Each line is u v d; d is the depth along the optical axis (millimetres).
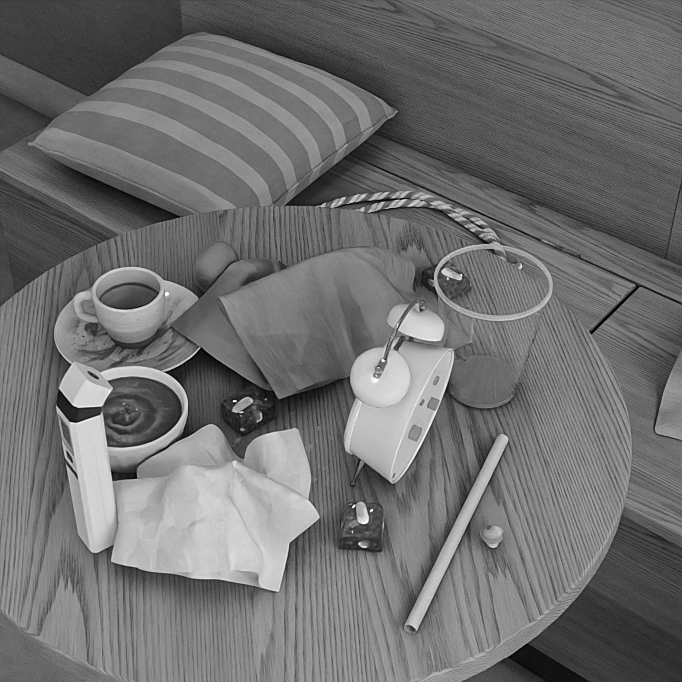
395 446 1047
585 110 1825
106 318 1198
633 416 1635
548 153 1904
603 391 1207
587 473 1132
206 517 1000
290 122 1903
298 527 1041
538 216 1939
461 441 1158
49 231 2039
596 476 1130
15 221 2088
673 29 1677
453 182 2000
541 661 1843
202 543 998
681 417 1627
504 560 1061
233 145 1852
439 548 1070
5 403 1187
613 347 1729
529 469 1135
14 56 2890
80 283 1312
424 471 1132
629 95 1768
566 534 1082
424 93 1993
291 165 1875
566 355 1242
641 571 1590
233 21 2173
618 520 1101
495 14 1837
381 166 2029
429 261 1344
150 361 1217
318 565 1056
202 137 1858
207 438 1103
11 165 2019
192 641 1001
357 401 1057
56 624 1011
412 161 2040
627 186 1846
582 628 1717
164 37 2544
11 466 1130
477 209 1950
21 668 1868
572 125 1852
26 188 1993
